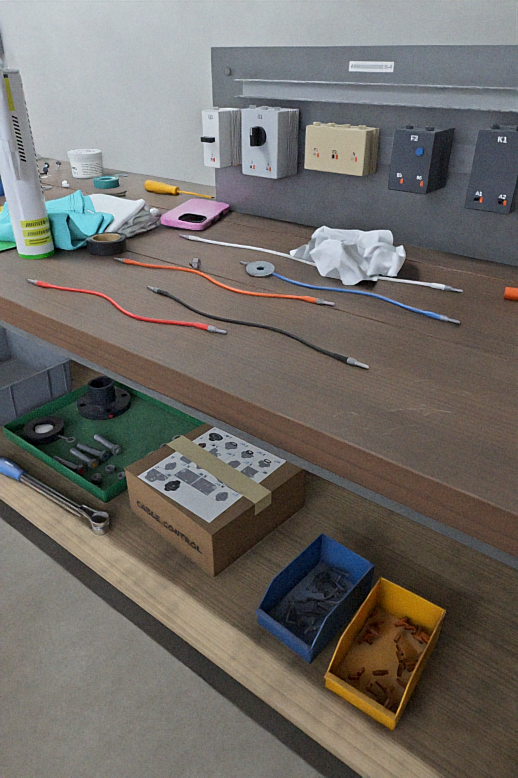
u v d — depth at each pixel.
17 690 1.118
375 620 1.006
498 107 0.697
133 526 1.211
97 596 1.312
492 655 0.952
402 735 0.840
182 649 1.196
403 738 0.837
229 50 0.898
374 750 0.822
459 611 1.027
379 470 0.409
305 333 0.579
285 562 1.126
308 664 0.938
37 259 0.786
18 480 1.317
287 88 0.861
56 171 1.372
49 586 1.337
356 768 0.807
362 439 0.420
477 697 0.890
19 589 1.329
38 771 0.992
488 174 0.660
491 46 0.677
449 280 0.716
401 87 0.758
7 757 1.012
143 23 1.187
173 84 1.205
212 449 1.249
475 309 0.634
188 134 1.236
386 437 0.423
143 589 1.068
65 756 1.014
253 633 0.988
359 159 0.784
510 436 0.424
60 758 1.011
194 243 0.853
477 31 0.823
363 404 0.462
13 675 1.145
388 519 1.230
